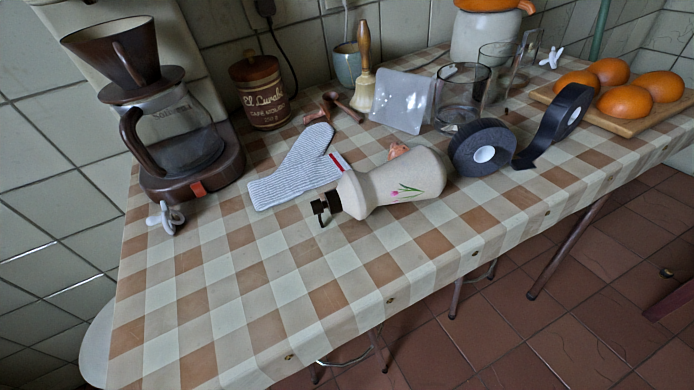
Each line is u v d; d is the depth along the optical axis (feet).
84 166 2.015
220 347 0.981
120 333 1.064
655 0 3.731
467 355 3.050
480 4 1.887
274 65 1.734
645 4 3.687
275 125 1.931
